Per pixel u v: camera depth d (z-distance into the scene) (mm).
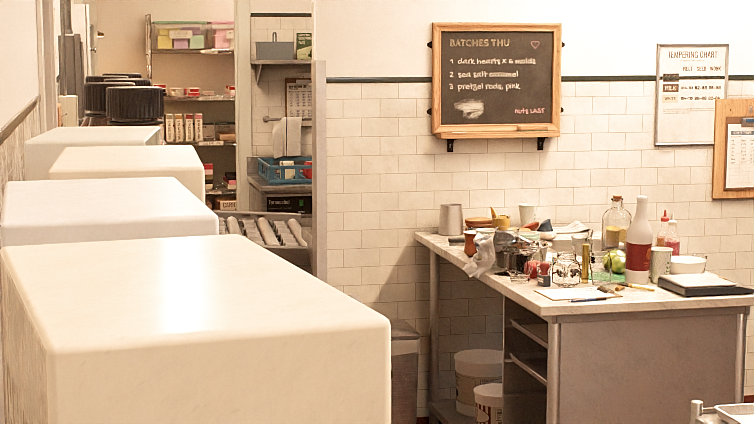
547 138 5230
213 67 9894
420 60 5070
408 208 5138
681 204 5400
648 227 3981
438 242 4865
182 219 281
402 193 5125
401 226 5142
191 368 168
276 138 7368
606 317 3779
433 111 5088
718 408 2743
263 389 171
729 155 5393
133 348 164
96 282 203
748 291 3853
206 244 241
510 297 3957
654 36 5275
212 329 169
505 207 5229
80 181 350
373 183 5093
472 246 4505
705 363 3885
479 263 4181
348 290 5128
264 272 211
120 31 9705
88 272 211
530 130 5143
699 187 5409
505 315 4246
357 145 5058
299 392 173
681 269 4072
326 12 4962
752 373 5580
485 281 4205
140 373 165
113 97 655
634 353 3828
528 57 5160
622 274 4192
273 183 6927
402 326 4965
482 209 5208
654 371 3851
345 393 176
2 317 234
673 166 5370
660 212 5384
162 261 222
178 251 233
